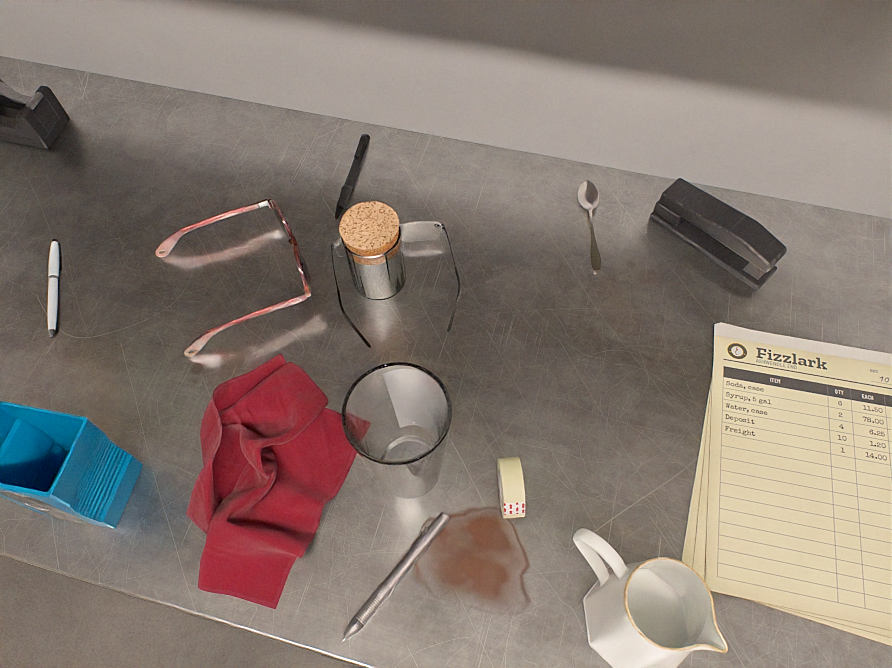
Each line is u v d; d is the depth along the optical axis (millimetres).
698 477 660
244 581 626
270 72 873
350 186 838
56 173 875
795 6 624
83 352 748
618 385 711
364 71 830
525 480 665
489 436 688
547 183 844
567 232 807
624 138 810
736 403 693
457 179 851
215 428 674
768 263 725
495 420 696
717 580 612
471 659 590
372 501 659
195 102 930
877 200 788
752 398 695
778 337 728
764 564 618
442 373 723
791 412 687
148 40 883
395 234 687
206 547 611
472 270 785
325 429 695
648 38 691
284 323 758
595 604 572
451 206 831
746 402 694
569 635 597
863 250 783
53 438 656
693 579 528
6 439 606
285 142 890
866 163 749
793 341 725
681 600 601
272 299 774
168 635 1444
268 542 612
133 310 772
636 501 652
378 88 847
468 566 627
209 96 935
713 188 833
